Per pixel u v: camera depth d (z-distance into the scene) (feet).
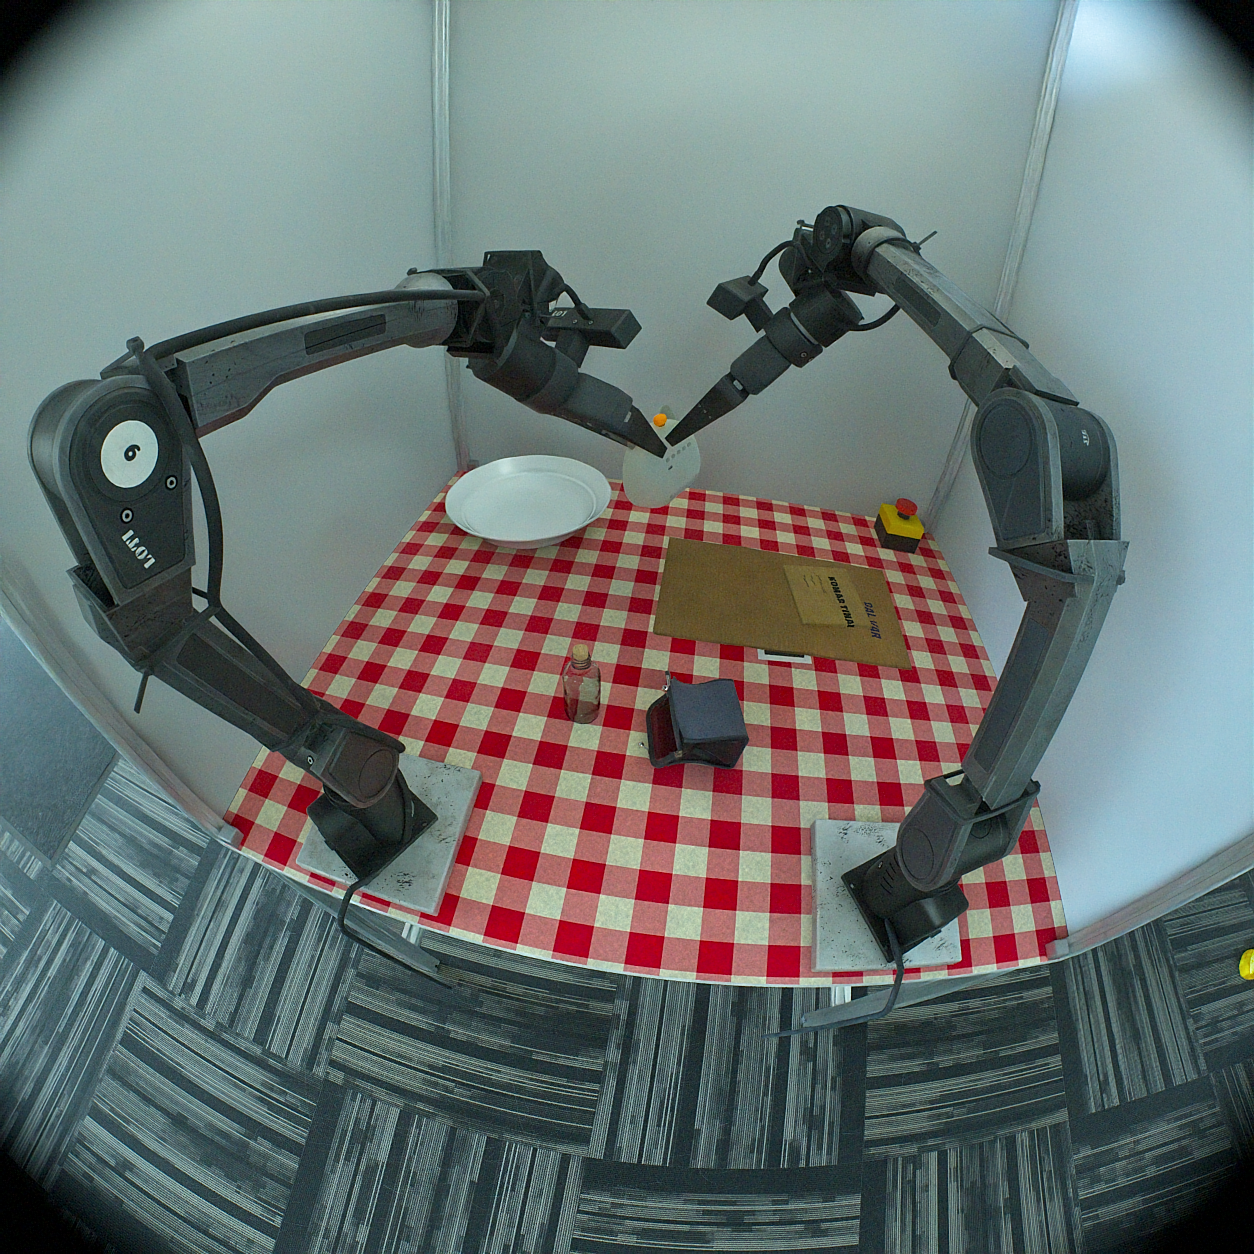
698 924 1.339
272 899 3.367
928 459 2.697
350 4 0.909
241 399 0.619
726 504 3.006
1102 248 1.172
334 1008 2.815
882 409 2.564
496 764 1.709
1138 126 0.803
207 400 0.561
